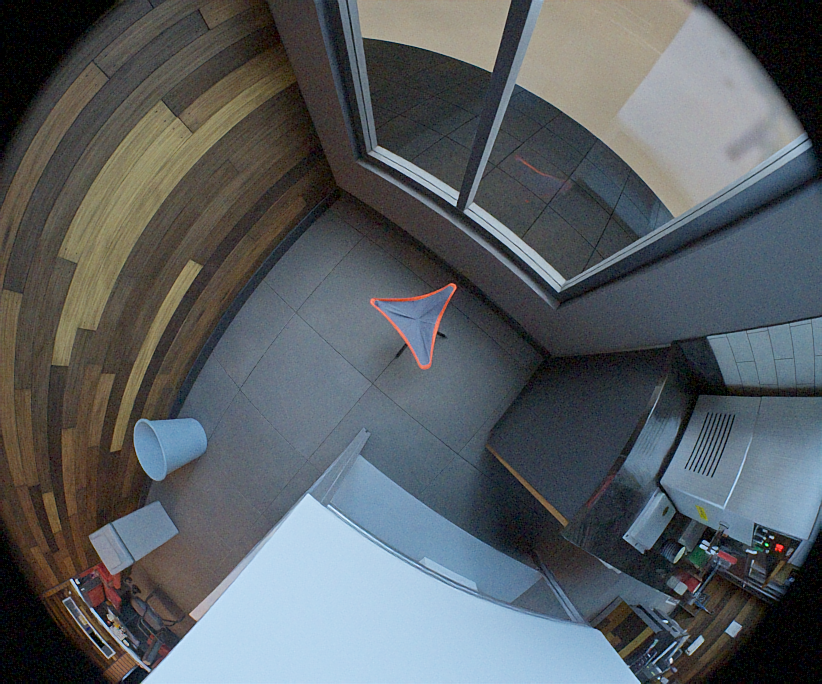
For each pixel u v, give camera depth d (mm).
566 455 643
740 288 194
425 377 1332
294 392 1328
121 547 584
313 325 1358
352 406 1320
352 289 1374
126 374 749
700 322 346
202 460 1285
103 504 674
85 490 503
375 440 1304
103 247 389
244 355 1346
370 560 430
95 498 594
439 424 1311
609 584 1149
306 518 428
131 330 689
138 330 729
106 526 576
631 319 580
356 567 384
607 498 411
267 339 1353
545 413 927
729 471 200
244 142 648
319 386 1330
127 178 337
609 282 598
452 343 1347
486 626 359
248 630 133
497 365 1335
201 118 422
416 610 342
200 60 235
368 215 1413
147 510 1046
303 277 1383
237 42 266
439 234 1087
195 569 1177
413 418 1316
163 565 1153
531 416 1011
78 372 439
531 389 1195
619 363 680
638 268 472
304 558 325
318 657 148
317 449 1300
